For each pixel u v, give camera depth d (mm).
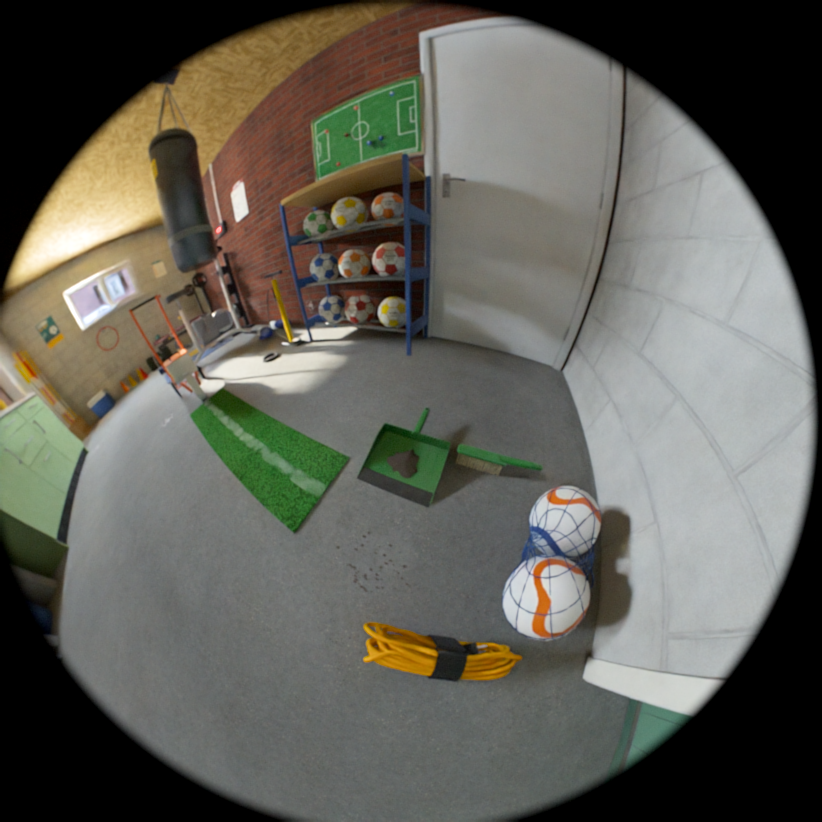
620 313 447
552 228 551
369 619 308
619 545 276
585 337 756
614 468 414
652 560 157
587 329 734
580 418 720
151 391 1213
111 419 916
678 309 170
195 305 2252
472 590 345
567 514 301
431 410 790
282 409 831
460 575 375
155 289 1418
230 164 575
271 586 339
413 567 398
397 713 137
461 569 386
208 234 595
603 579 267
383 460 623
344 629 287
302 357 1213
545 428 693
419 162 544
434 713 133
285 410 825
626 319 413
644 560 178
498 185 514
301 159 603
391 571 393
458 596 339
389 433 706
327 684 181
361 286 1281
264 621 269
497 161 416
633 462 335
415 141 439
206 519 439
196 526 414
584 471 532
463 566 391
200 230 528
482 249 808
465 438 680
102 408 967
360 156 561
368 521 487
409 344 1082
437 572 386
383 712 139
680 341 183
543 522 339
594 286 620
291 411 818
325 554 418
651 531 196
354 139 470
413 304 1229
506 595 269
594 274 575
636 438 343
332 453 646
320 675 196
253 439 695
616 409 466
